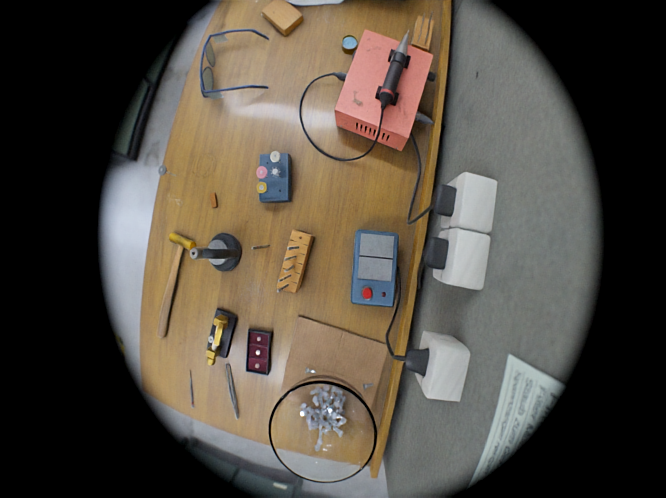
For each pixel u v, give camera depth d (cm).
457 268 26.1
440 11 49.1
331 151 47.7
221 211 47.1
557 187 16.9
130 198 139.1
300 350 45.9
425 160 47.7
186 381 45.8
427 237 49.5
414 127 48.0
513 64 24.6
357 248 42.1
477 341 25.0
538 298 17.4
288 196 45.0
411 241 47.2
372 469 42.9
